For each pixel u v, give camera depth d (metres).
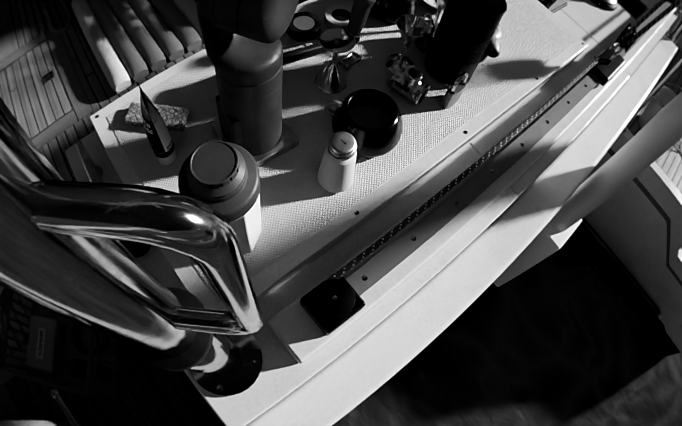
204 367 0.389
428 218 0.687
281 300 0.656
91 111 1.660
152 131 0.581
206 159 0.456
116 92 1.677
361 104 0.756
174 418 1.217
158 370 1.278
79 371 1.048
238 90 0.538
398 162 0.732
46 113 1.628
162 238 0.106
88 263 0.138
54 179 0.115
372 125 0.744
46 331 1.176
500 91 0.837
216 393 0.574
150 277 0.220
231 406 0.576
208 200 0.463
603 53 0.933
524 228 0.967
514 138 0.809
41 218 0.099
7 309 1.078
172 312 0.253
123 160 0.672
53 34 1.835
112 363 1.207
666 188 1.869
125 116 0.691
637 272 2.347
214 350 0.376
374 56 0.830
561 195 1.021
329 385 0.773
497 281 1.732
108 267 0.156
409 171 0.729
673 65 2.446
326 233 0.665
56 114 1.632
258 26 0.425
